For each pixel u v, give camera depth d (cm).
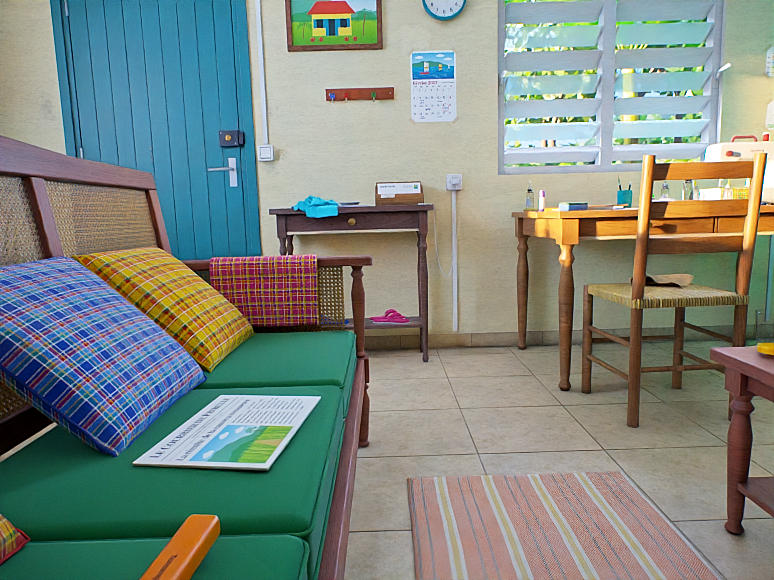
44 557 57.3
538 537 124.7
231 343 138.7
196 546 52.4
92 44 279.1
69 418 79.2
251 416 92.8
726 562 114.6
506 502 140.1
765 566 113.0
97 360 86.2
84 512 66.3
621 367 257.0
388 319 275.5
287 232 265.7
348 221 262.6
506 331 302.5
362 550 122.3
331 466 89.0
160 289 126.9
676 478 150.7
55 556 57.4
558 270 298.1
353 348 151.1
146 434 87.5
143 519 64.8
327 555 72.9
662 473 153.7
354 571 115.2
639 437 178.2
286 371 123.1
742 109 287.4
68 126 283.2
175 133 285.7
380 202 275.3
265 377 120.2
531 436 181.4
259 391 109.6
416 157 288.8
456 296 298.2
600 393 221.7
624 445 172.5
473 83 284.0
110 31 278.3
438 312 300.5
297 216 264.5
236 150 287.2
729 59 283.9
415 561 117.4
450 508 138.0
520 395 222.0
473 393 226.1
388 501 142.9
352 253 295.5
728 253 297.9
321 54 281.1
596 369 254.8
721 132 288.9
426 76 283.1
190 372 109.2
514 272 298.0
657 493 143.1
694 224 217.3
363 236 294.3
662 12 287.5
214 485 70.9
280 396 102.8
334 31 278.6
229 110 284.4
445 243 295.3
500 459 165.3
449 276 297.8
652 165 169.9
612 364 262.4
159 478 73.0
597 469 157.2
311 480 73.7
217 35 279.2
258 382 118.1
